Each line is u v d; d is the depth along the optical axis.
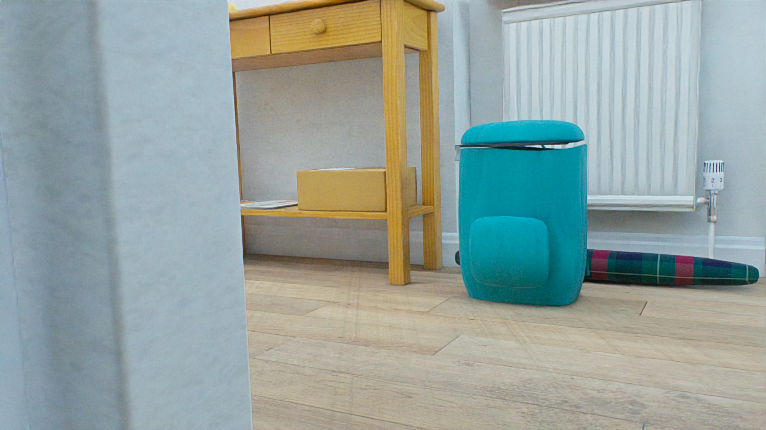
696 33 1.713
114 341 0.299
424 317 1.453
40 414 0.332
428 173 1.959
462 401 0.978
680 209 1.780
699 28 1.704
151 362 0.314
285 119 2.293
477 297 1.602
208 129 0.343
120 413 0.303
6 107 0.316
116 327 0.298
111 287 0.296
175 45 0.322
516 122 1.528
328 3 1.775
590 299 1.572
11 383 0.289
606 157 1.846
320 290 1.759
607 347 1.209
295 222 2.325
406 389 1.032
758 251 1.758
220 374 0.356
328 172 1.889
